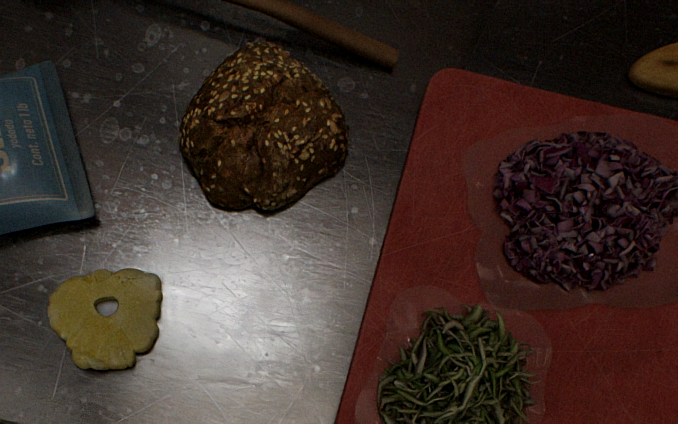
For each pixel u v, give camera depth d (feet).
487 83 1.610
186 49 1.657
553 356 1.532
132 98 1.641
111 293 1.559
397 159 1.630
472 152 1.589
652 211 1.459
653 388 1.526
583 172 1.477
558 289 1.551
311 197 1.617
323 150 1.557
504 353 1.382
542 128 1.598
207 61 1.654
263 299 1.585
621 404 1.521
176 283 1.587
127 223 1.603
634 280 1.556
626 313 1.546
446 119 1.598
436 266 1.555
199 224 1.605
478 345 1.374
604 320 1.544
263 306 1.583
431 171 1.583
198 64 1.653
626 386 1.526
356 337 1.577
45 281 1.584
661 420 1.517
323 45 1.663
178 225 1.604
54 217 1.549
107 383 1.556
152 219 1.605
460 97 1.605
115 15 1.665
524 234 1.538
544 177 1.489
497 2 1.681
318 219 1.610
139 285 1.561
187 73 1.650
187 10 1.669
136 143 1.627
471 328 1.429
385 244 1.561
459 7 1.678
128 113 1.636
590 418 1.516
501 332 1.399
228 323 1.577
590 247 1.489
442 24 1.673
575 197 1.464
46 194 1.527
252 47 1.557
